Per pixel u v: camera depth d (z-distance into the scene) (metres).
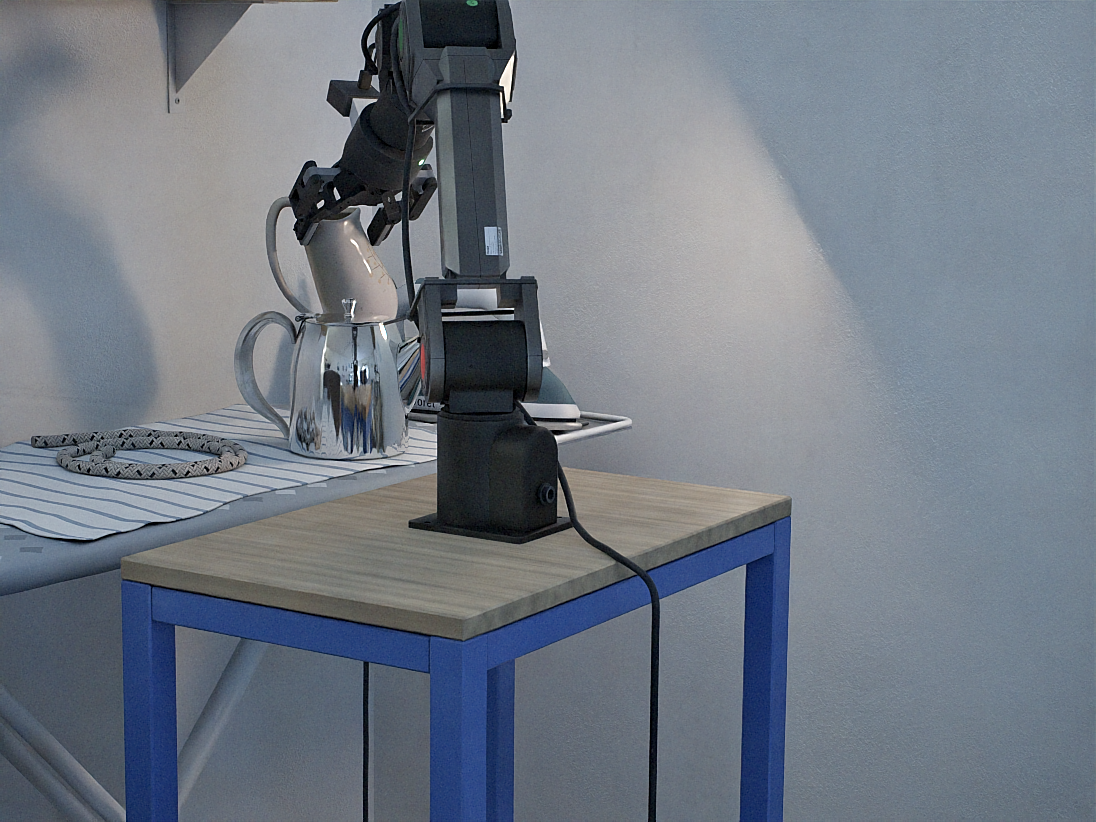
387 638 1.431
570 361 2.510
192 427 2.262
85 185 2.285
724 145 2.356
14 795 2.295
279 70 2.499
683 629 2.466
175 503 1.892
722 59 2.344
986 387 2.215
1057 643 2.205
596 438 2.502
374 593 1.452
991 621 2.244
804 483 2.351
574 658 2.560
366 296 2.232
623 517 1.692
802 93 2.294
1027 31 2.143
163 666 1.555
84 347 2.307
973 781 2.280
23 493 1.927
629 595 1.573
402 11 1.744
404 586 1.471
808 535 2.357
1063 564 2.191
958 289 2.219
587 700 2.557
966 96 2.188
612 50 2.423
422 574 1.505
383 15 1.994
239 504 1.895
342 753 2.714
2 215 2.202
